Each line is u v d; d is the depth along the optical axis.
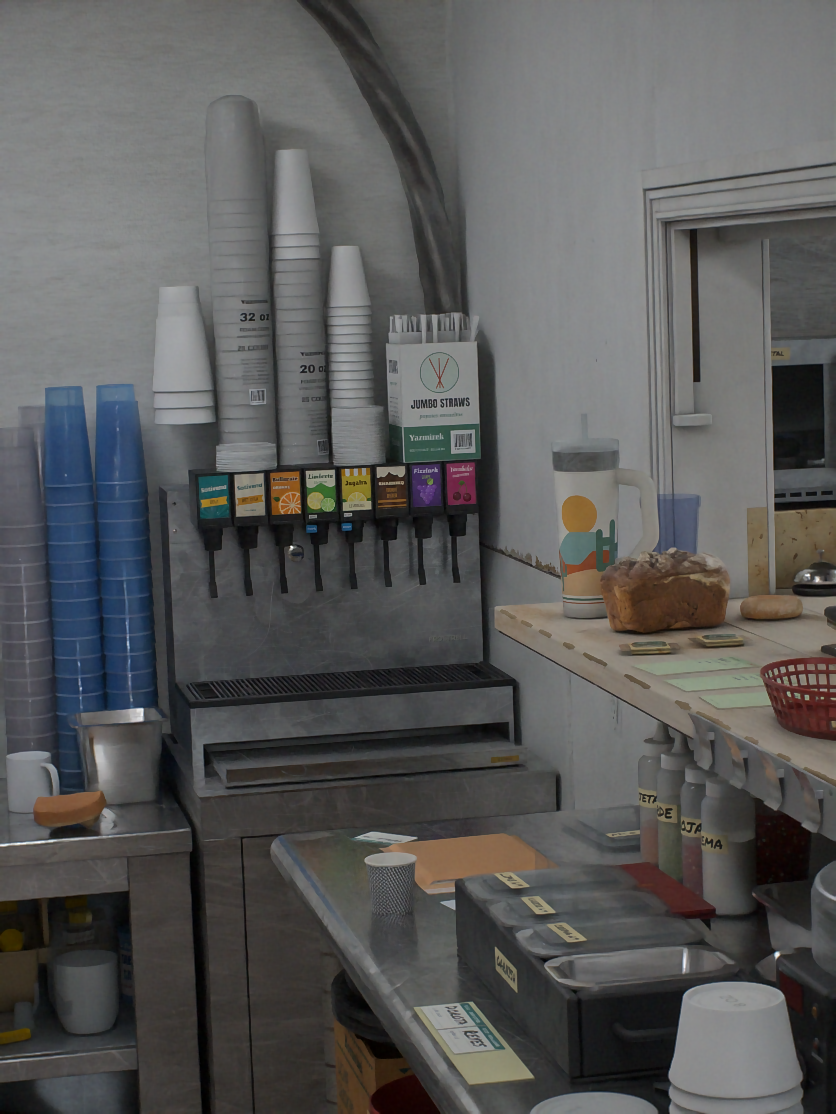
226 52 4.639
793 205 2.966
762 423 3.556
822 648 3.049
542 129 4.117
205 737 4.372
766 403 3.554
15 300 4.608
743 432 3.552
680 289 3.497
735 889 2.802
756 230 3.358
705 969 2.363
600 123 3.782
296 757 4.317
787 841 2.928
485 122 4.504
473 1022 2.440
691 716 2.638
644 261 3.544
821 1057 2.015
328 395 4.655
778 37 3.012
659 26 3.468
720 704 2.710
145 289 4.655
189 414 4.547
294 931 4.172
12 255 4.598
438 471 4.518
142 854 4.178
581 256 3.930
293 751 4.373
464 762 4.246
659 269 3.504
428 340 4.520
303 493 4.478
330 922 2.882
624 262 3.702
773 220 3.088
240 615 4.590
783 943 2.621
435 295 4.686
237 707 4.378
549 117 4.069
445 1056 2.348
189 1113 4.248
